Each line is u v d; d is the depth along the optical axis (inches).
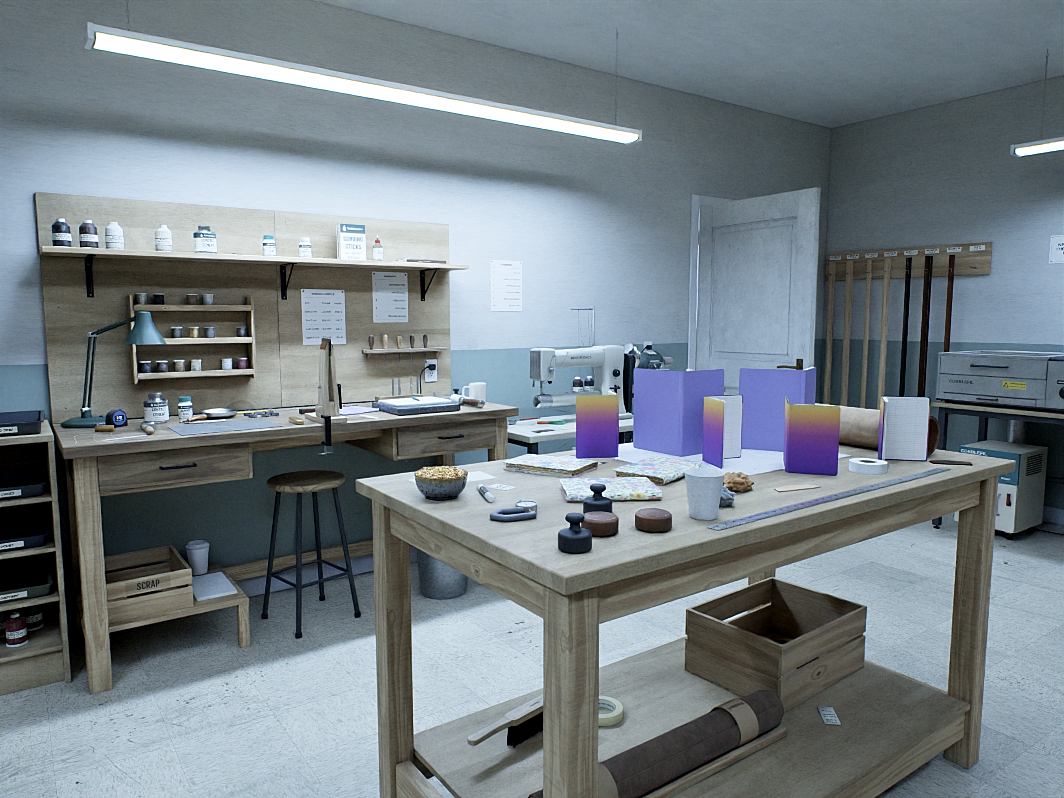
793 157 215.59
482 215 157.29
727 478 67.29
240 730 92.21
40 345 114.16
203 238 120.32
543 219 166.47
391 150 144.24
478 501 63.80
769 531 56.80
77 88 113.97
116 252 111.40
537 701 77.93
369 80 115.93
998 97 186.98
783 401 85.41
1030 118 181.54
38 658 102.87
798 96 192.16
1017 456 165.25
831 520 61.55
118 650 114.34
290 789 80.70
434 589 134.33
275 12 129.64
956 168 196.22
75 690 102.14
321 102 135.63
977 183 192.27
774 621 101.02
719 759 71.39
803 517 59.21
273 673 106.91
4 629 106.36
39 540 101.95
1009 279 187.61
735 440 81.97
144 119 119.53
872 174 215.08
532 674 106.48
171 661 110.67
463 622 124.58
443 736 76.90
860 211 218.80
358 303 142.31
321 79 111.92
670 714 81.07
